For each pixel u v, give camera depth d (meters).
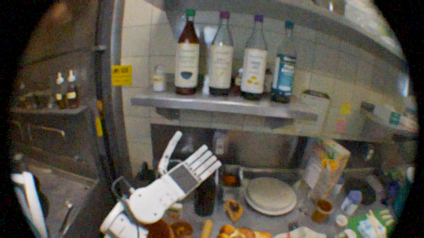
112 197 1.156
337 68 0.733
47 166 0.979
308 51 0.717
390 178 0.766
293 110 0.552
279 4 0.433
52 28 0.635
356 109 0.813
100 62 0.719
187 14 0.501
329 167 0.700
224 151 0.889
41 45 0.672
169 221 0.683
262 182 0.907
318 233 0.589
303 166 0.974
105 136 0.871
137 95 0.573
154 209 0.373
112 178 0.993
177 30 0.686
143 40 0.728
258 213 0.755
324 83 0.773
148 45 0.738
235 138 0.913
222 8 0.601
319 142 0.768
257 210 0.772
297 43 0.706
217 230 0.664
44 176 0.873
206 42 0.731
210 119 0.878
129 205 0.354
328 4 0.442
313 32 0.674
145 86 0.820
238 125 0.886
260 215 0.743
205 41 0.730
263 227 0.680
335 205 0.766
